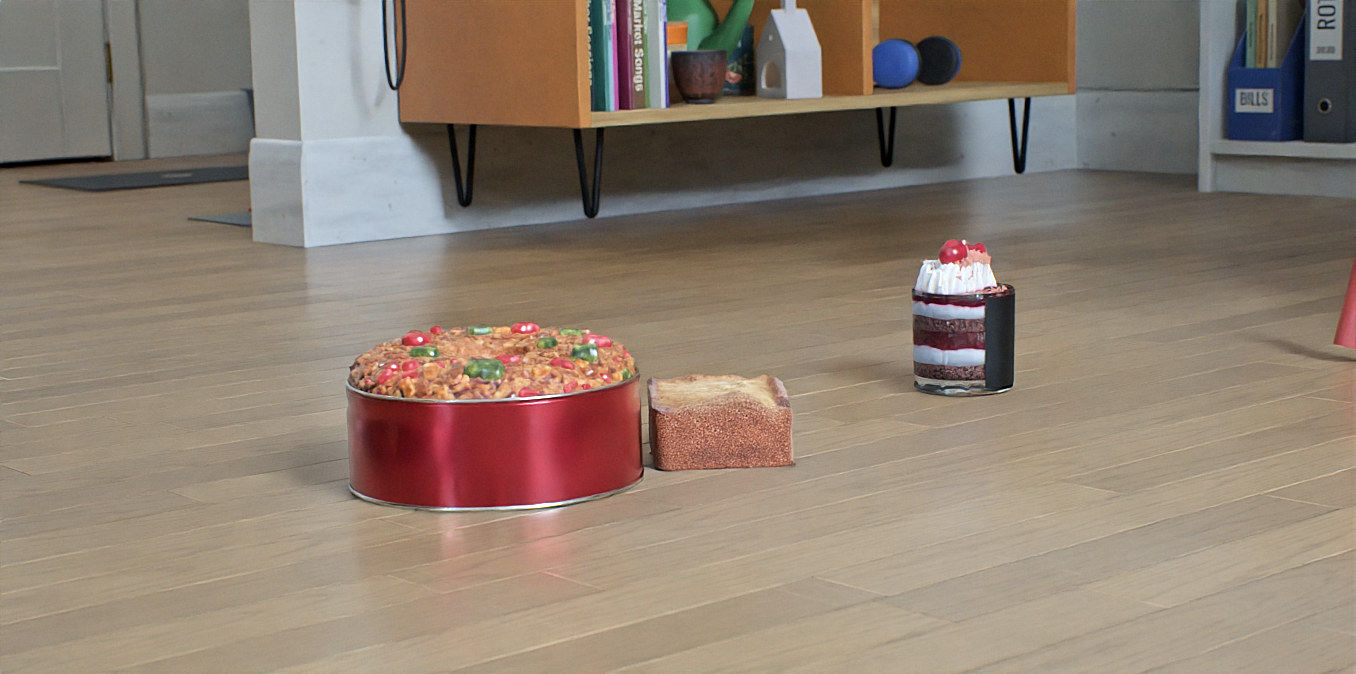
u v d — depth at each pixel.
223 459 1.501
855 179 3.549
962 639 1.029
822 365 1.829
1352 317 1.761
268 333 2.105
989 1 3.354
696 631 1.054
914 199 3.376
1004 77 3.350
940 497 1.327
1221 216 2.987
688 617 1.079
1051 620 1.057
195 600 1.135
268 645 1.050
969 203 3.283
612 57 2.697
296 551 1.235
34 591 1.162
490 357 1.425
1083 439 1.491
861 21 2.964
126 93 4.863
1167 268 2.426
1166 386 1.687
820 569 1.164
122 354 1.995
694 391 1.460
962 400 1.650
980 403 1.636
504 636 1.054
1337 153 3.181
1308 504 1.283
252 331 2.122
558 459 1.325
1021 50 3.318
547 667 1.002
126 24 4.846
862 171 3.558
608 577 1.159
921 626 1.052
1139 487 1.340
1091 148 3.878
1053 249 2.642
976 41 3.384
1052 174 3.794
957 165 3.706
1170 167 3.753
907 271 2.462
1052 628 1.043
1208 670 0.971
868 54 2.974
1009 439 1.498
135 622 1.096
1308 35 3.216
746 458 1.425
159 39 4.916
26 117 4.731
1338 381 1.689
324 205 2.901
